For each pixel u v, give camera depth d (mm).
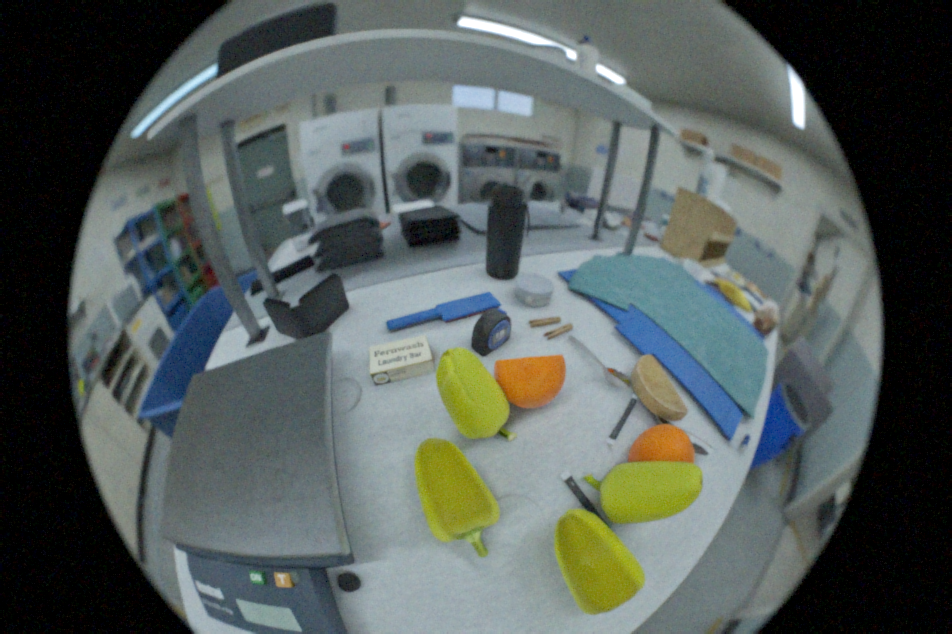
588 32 840
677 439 207
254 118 1406
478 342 386
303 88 248
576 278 589
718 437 252
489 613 131
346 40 140
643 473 177
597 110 514
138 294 701
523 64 285
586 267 644
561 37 1056
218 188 1706
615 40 818
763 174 877
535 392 270
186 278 1586
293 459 188
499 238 523
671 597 387
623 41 782
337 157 1729
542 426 306
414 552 182
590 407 326
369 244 658
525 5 643
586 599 106
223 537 91
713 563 418
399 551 181
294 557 113
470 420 252
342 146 1672
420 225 734
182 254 1409
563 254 756
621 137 2692
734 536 469
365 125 1636
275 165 2174
